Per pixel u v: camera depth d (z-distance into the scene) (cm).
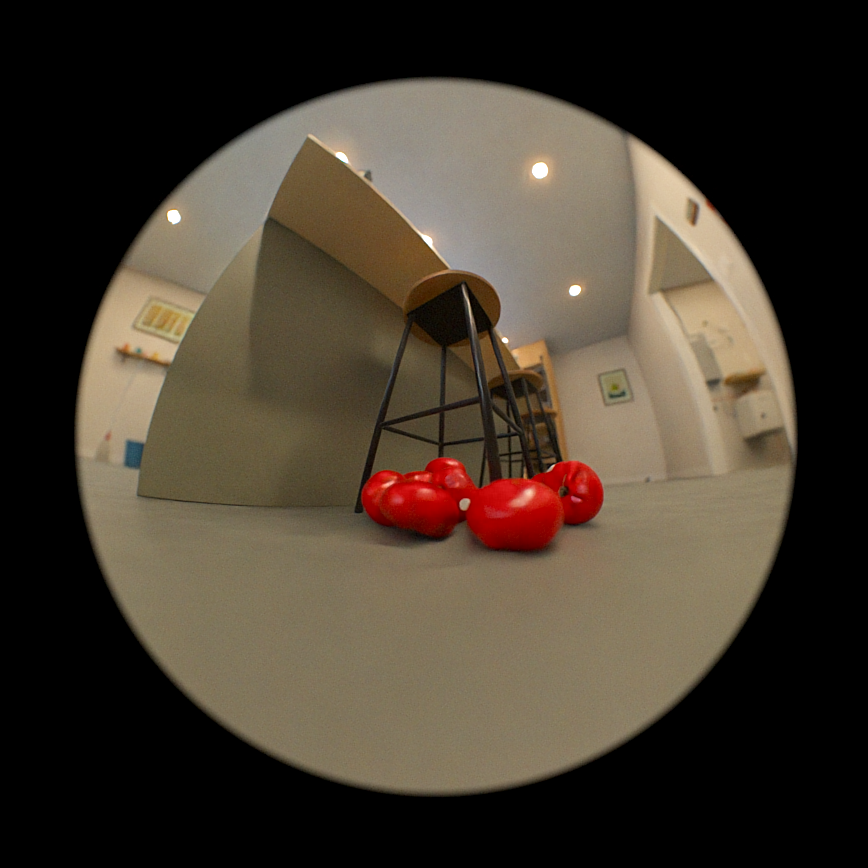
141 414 126.1
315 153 27.6
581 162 81.1
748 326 47.2
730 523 11.4
